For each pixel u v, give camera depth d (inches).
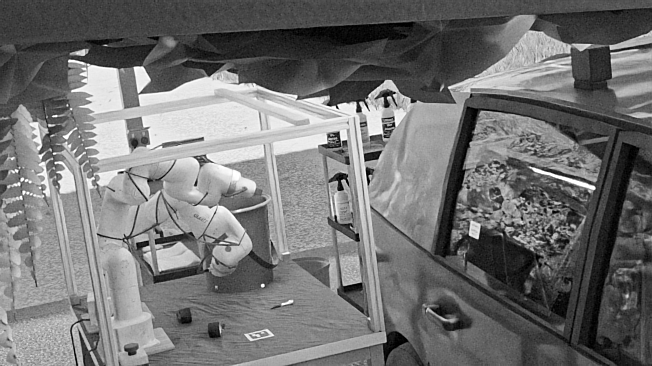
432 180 147.39
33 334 266.91
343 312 141.94
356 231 231.88
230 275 154.95
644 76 126.73
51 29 12.00
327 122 128.20
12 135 32.58
